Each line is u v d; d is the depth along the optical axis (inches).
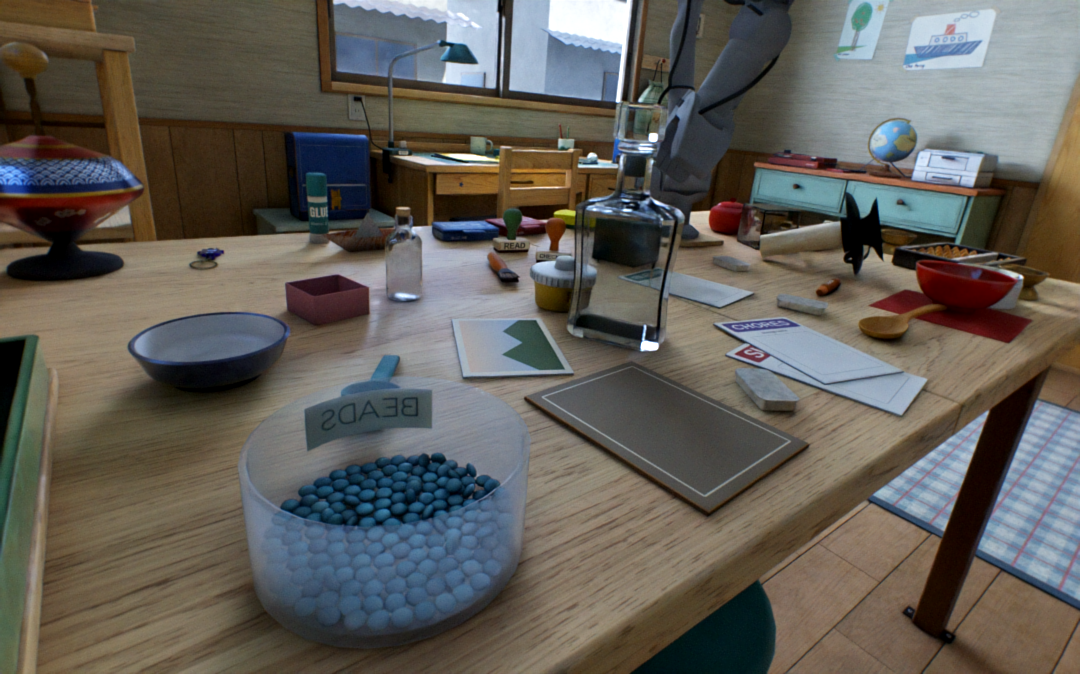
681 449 14.92
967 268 31.78
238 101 86.86
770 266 37.10
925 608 46.54
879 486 16.23
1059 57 102.15
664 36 134.91
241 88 86.58
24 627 8.22
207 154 86.39
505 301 25.92
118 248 29.15
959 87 114.47
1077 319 30.69
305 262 29.41
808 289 32.25
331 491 11.90
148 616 9.18
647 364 20.39
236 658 8.62
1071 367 105.80
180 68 81.37
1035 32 104.22
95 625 8.95
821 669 42.76
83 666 8.32
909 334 25.98
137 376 16.63
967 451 75.06
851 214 34.30
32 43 34.65
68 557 10.18
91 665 8.34
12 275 23.68
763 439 15.74
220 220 90.14
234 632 9.03
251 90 87.45
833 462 15.17
